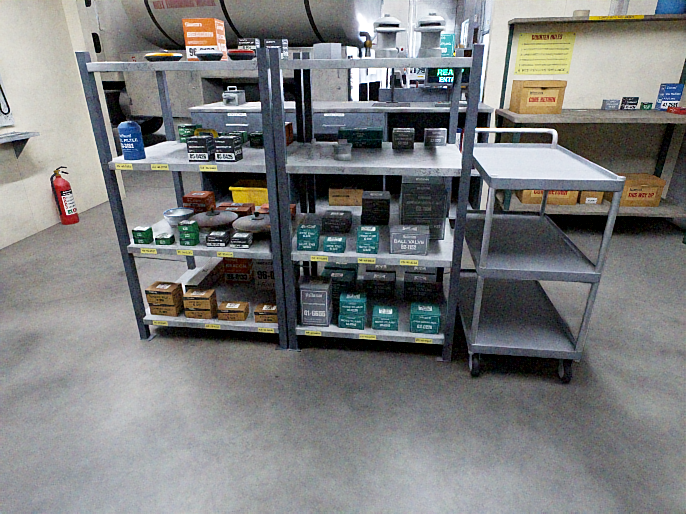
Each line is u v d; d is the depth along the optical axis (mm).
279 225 1847
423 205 1942
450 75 3515
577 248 1843
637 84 3443
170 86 5915
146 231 1969
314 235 1870
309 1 5063
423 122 3846
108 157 1824
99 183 4351
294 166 1722
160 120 8736
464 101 3340
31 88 3506
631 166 3686
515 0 3332
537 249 1886
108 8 5997
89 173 4204
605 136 3622
